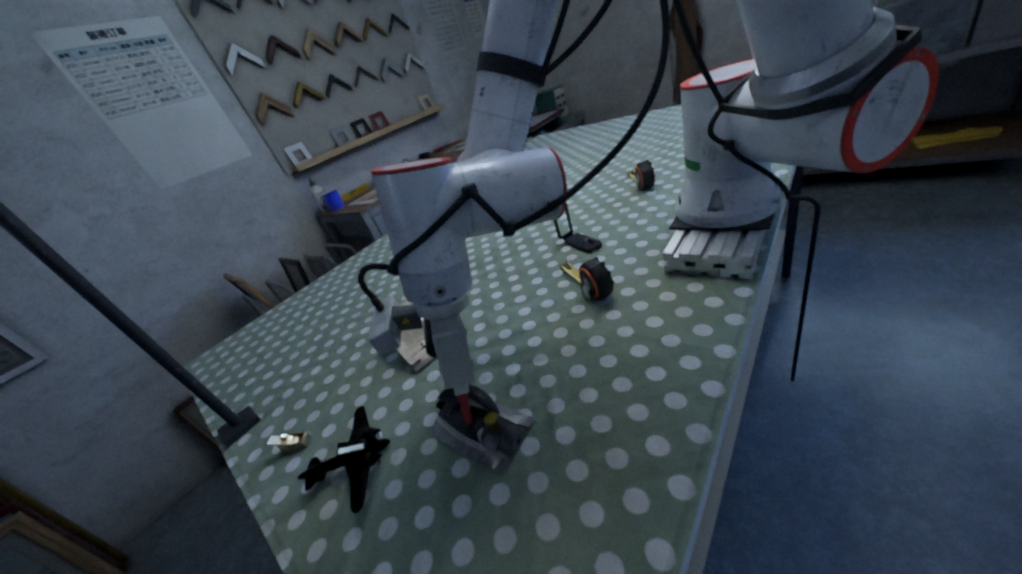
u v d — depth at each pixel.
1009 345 1.069
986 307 1.186
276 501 0.463
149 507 1.632
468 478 0.400
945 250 1.428
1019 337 1.078
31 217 1.298
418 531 0.369
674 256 0.560
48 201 1.323
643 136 1.277
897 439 0.970
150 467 1.620
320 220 2.041
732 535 0.919
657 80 0.336
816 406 1.108
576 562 0.302
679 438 0.359
